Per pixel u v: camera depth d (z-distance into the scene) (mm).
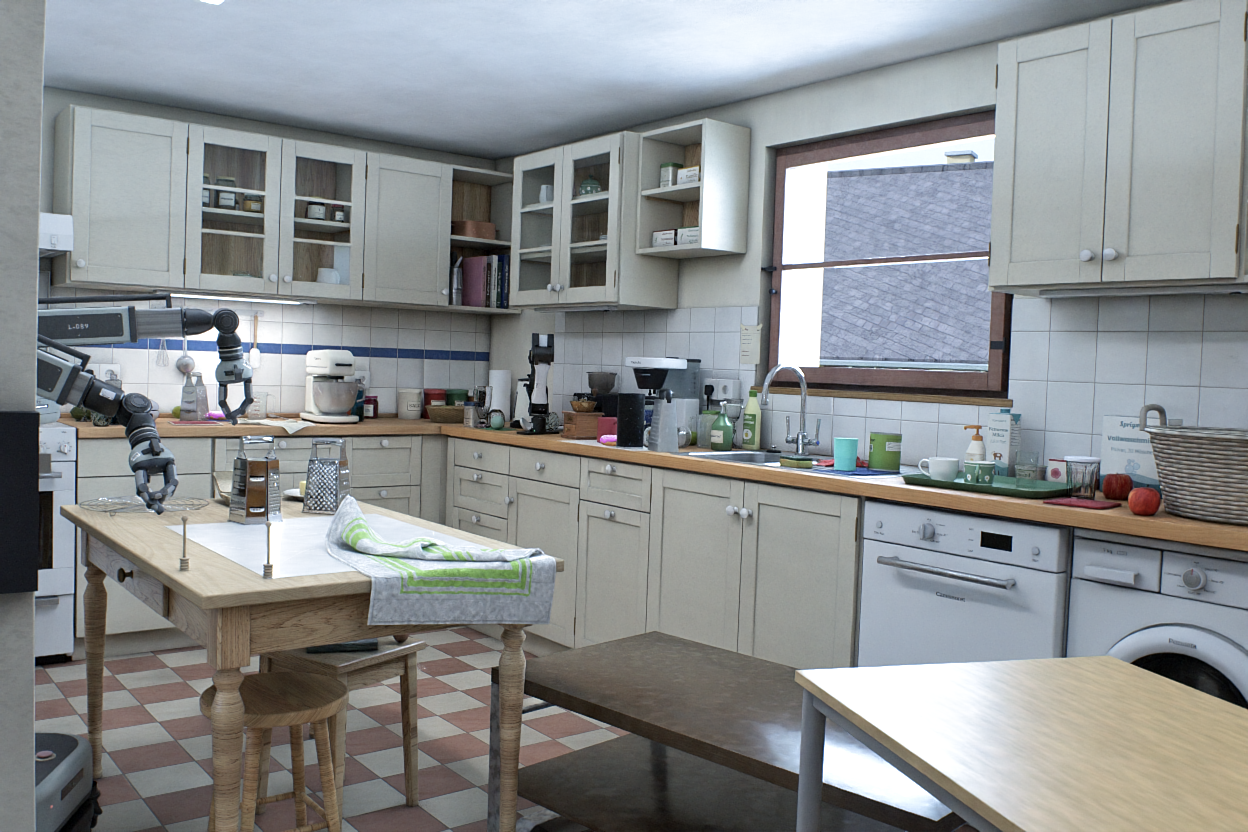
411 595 2157
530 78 4010
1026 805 1188
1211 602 2305
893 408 3642
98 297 2527
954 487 2851
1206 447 2310
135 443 2207
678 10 3183
